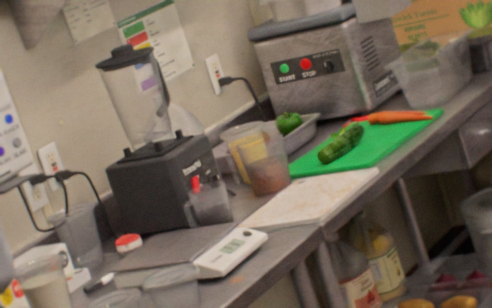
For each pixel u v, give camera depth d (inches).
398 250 206.22
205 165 147.13
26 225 143.61
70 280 136.17
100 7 157.87
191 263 125.91
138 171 144.84
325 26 169.03
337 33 168.20
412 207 195.71
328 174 150.02
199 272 125.69
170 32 167.90
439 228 217.81
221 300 119.66
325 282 136.03
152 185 144.58
